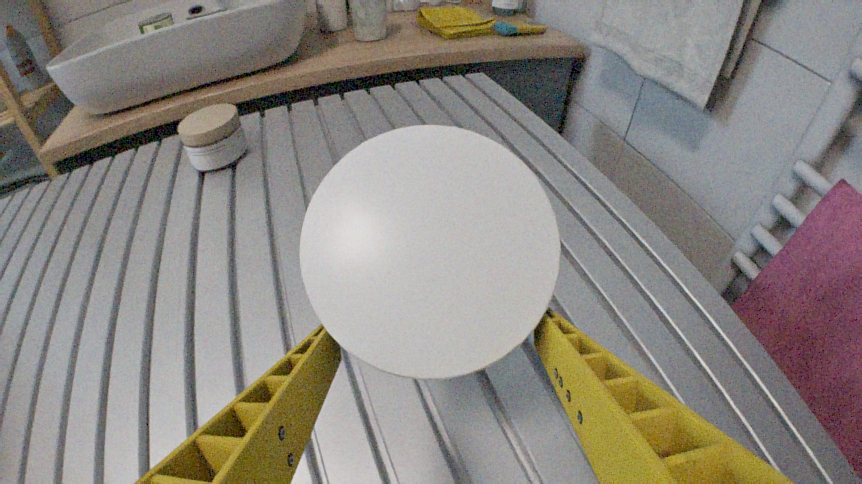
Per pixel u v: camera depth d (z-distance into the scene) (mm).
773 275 389
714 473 53
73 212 398
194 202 404
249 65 576
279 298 330
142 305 304
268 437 79
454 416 250
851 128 317
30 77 617
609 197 412
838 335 312
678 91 501
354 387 276
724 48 400
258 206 397
